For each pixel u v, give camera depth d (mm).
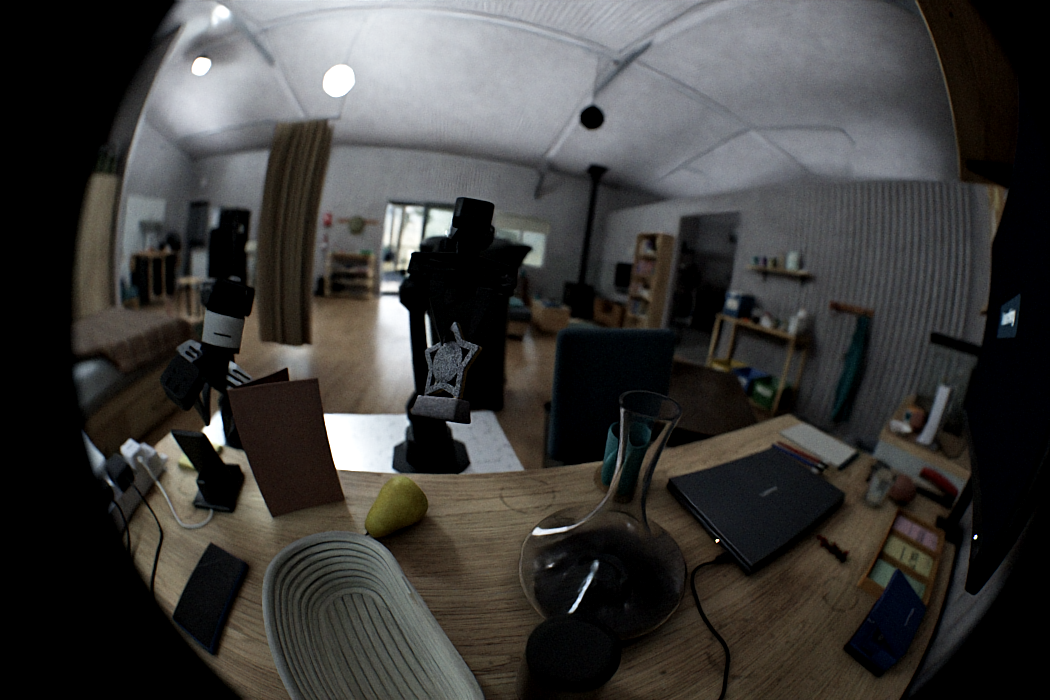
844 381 1968
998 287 126
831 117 2387
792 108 2718
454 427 847
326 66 2395
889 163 2428
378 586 186
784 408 2517
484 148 5352
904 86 1041
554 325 4721
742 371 3033
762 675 114
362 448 630
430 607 195
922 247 1352
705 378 2029
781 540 295
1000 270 117
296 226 1763
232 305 201
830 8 870
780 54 1787
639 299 5251
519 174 6124
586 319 6349
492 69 3247
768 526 328
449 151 5365
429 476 405
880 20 625
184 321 841
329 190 4648
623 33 2412
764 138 4090
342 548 187
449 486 396
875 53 972
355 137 4342
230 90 1713
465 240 375
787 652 132
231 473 198
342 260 5077
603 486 449
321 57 2185
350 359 2378
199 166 2747
